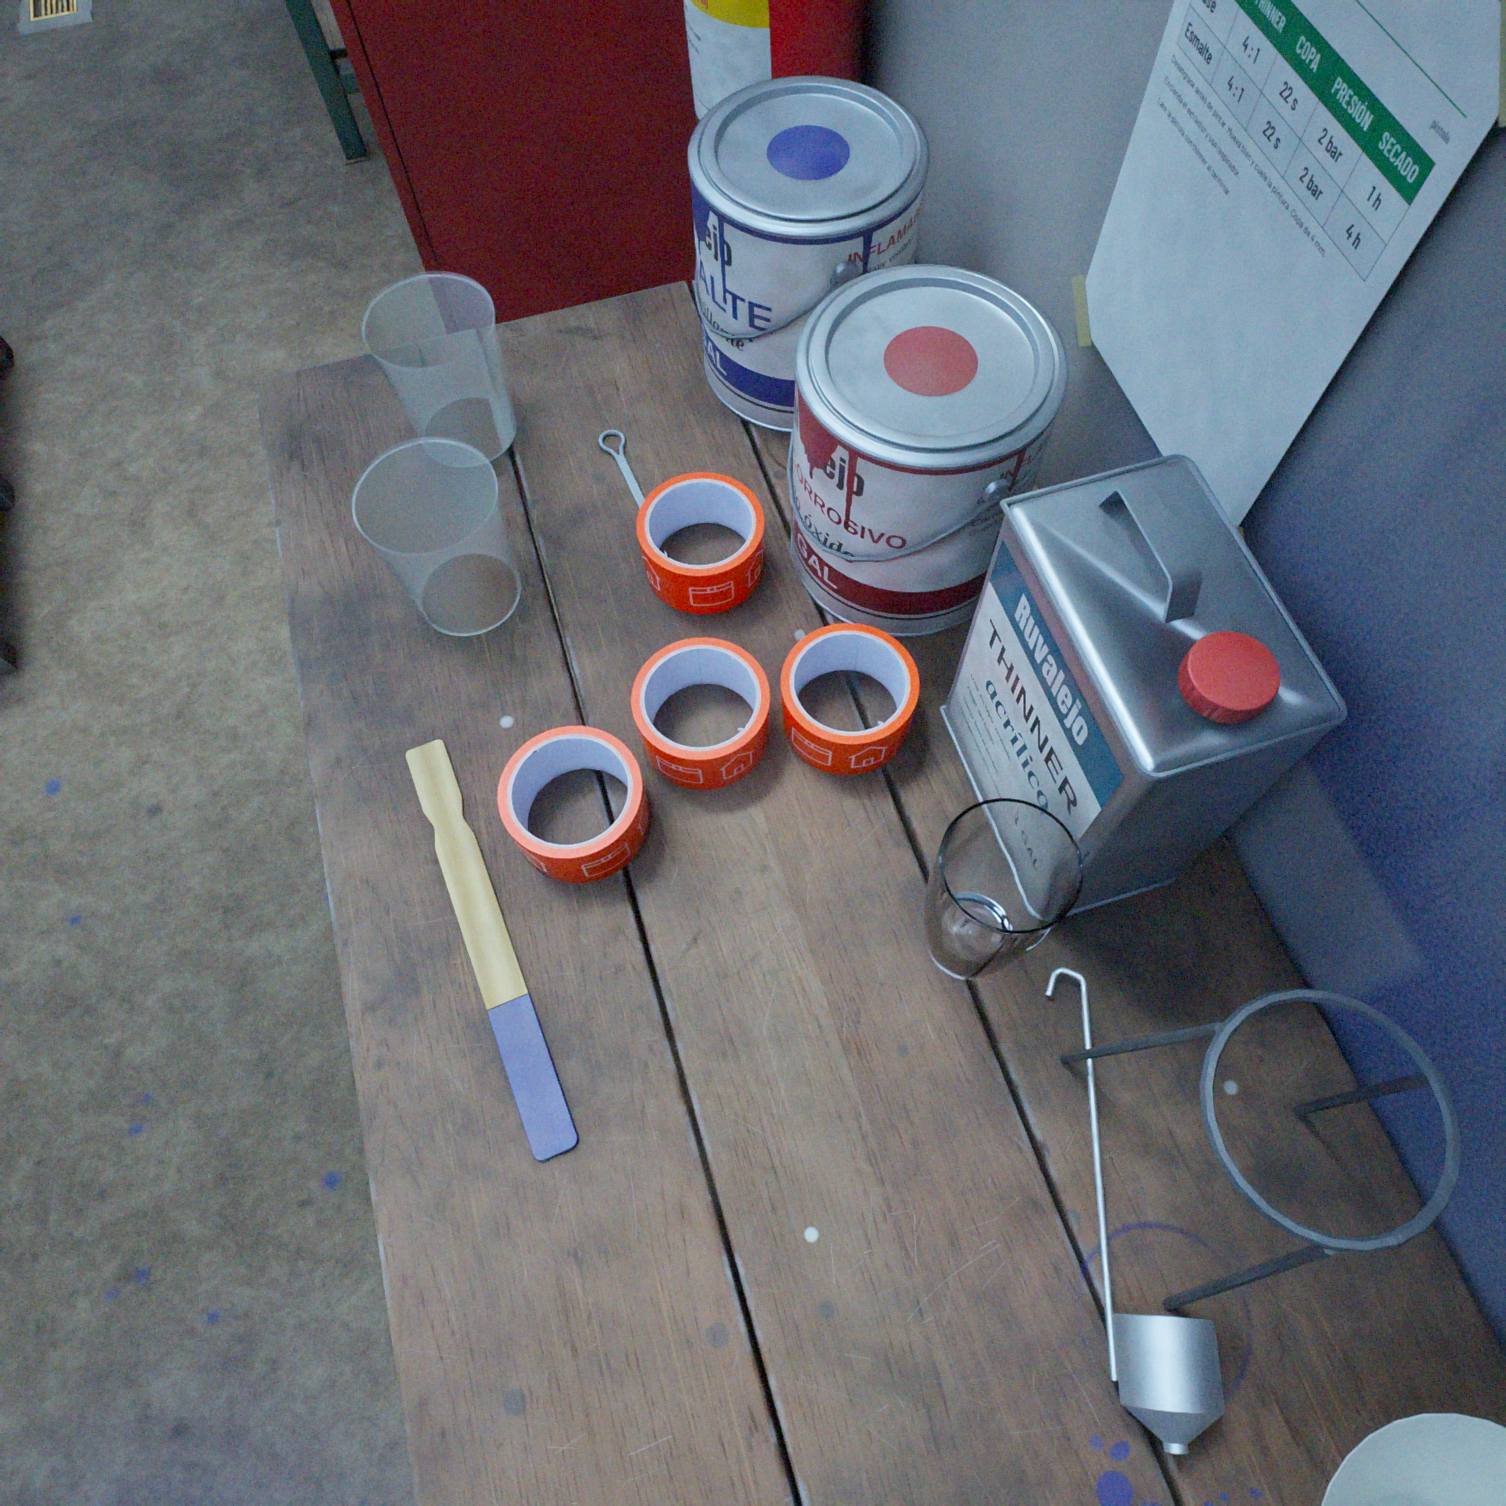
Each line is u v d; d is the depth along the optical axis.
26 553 1.886
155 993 1.546
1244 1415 0.581
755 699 0.742
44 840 1.651
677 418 0.890
